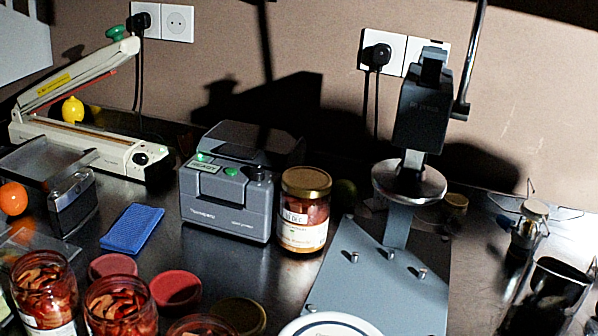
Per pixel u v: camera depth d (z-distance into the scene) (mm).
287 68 972
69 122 1105
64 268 543
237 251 763
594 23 733
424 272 708
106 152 920
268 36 952
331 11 888
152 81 1091
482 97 870
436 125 538
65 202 725
